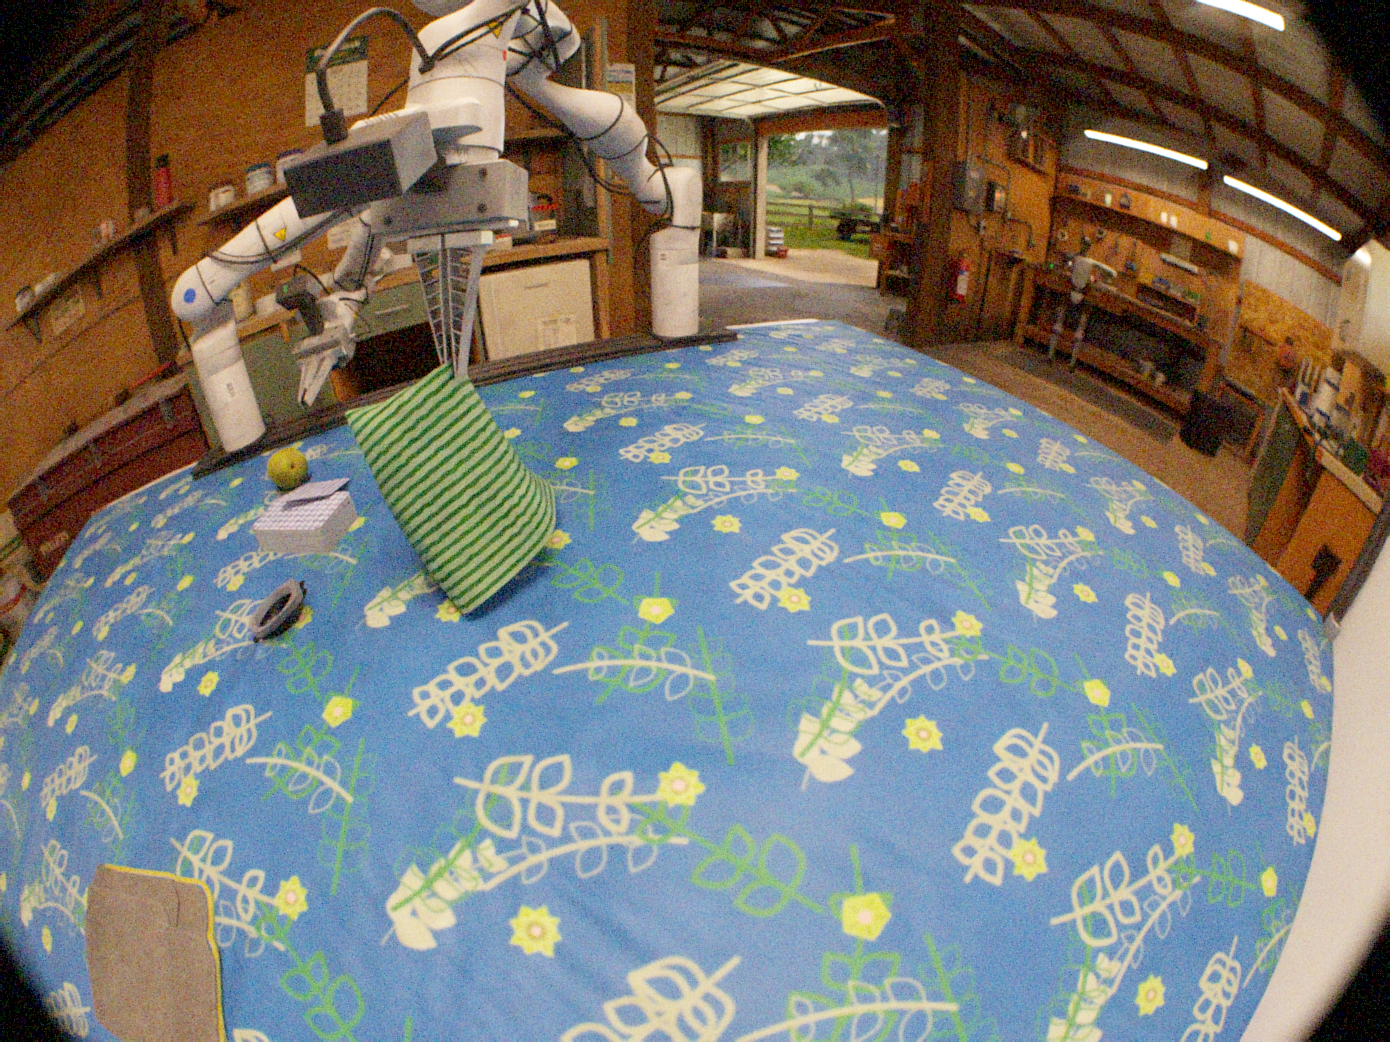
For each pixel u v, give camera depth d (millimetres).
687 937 193
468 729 291
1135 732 253
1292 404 1092
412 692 311
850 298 5380
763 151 7268
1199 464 2281
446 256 295
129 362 1155
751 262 8042
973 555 430
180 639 318
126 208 788
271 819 211
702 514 486
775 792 261
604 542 452
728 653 348
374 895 191
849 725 296
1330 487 558
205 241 1163
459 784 258
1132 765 232
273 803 220
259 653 322
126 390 1191
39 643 245
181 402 1101
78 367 943
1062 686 300
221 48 648
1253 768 185
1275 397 2121
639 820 248
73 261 684
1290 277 1539
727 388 762
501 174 248
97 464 915
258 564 418
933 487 528
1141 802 207
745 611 381
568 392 759
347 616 367
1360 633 165
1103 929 149
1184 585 373
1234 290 2144
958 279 3306
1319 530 619
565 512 491
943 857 216
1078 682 300
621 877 220
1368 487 420
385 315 1373
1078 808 220
